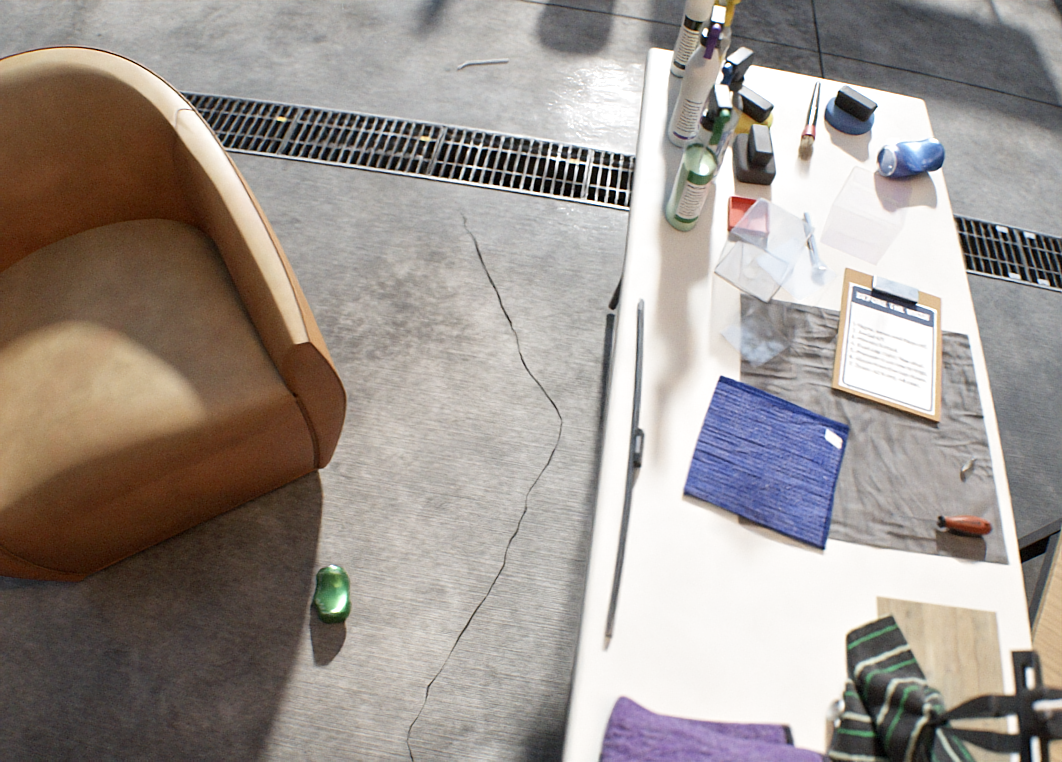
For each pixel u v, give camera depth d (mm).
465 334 1910
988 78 2729
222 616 1497
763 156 1181
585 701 787
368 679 1457
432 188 2176
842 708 771
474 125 2335
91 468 1202
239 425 1314
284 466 1507
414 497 1668
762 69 1400
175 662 1440
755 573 875
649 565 872
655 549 883
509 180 2495
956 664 829
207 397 1287
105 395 1241
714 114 969
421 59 2496
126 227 1470
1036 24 3011
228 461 1354
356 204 2122
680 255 1129
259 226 1287
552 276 2031
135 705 1389
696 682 804
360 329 1895
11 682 1384
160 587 1516
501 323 1936
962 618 858
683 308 1075
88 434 1208
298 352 1251
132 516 1312
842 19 2844
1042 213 2342
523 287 2004
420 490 1678
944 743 768
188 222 1504
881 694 769
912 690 751
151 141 1342
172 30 2515
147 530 1387
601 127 2372
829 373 1033
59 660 1418
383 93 2390
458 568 1590
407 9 2649
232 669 1444
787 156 1270
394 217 2105
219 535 1586
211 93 2344
